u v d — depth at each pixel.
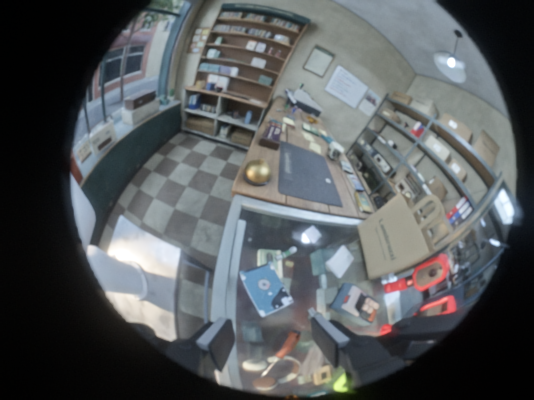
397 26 0.460
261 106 1.471
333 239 0.608
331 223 0.395
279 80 1.545
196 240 0.802
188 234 0.794
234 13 0.619
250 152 0.455
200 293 0.499
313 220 0.371
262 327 0.294
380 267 0.246
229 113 1.704
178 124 1.429
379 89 1.556
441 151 0.739
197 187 1.156
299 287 0.543
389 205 0.315
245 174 0.343
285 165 0.485
